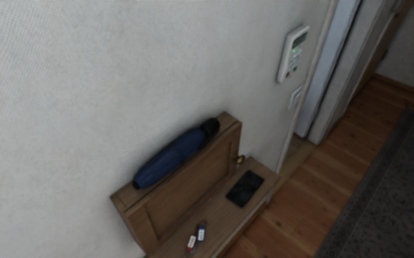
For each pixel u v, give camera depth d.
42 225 0.437
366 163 2.129
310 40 0.903
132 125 0.473
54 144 0.376
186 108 0.568
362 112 2.554
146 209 0.537
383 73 2.869
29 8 0.271
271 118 1.027
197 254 0.807
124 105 0.435
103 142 0.443
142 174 0.512
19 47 0.282
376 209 1.843
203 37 0.492
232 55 0.595
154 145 0.552
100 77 0.375
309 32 0.860
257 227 1.772
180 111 0.558
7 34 0.269
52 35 0.300
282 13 0.665
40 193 0.401
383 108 2.592
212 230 0.859
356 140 2.303
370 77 2.871
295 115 1.226
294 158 2.161
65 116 0.366
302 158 2.165
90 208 0.506
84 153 0.425
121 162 0.503
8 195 0.362
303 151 2.212
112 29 0.351
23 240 0.423
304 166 2.116
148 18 0.383
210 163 0.676
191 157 0.596
